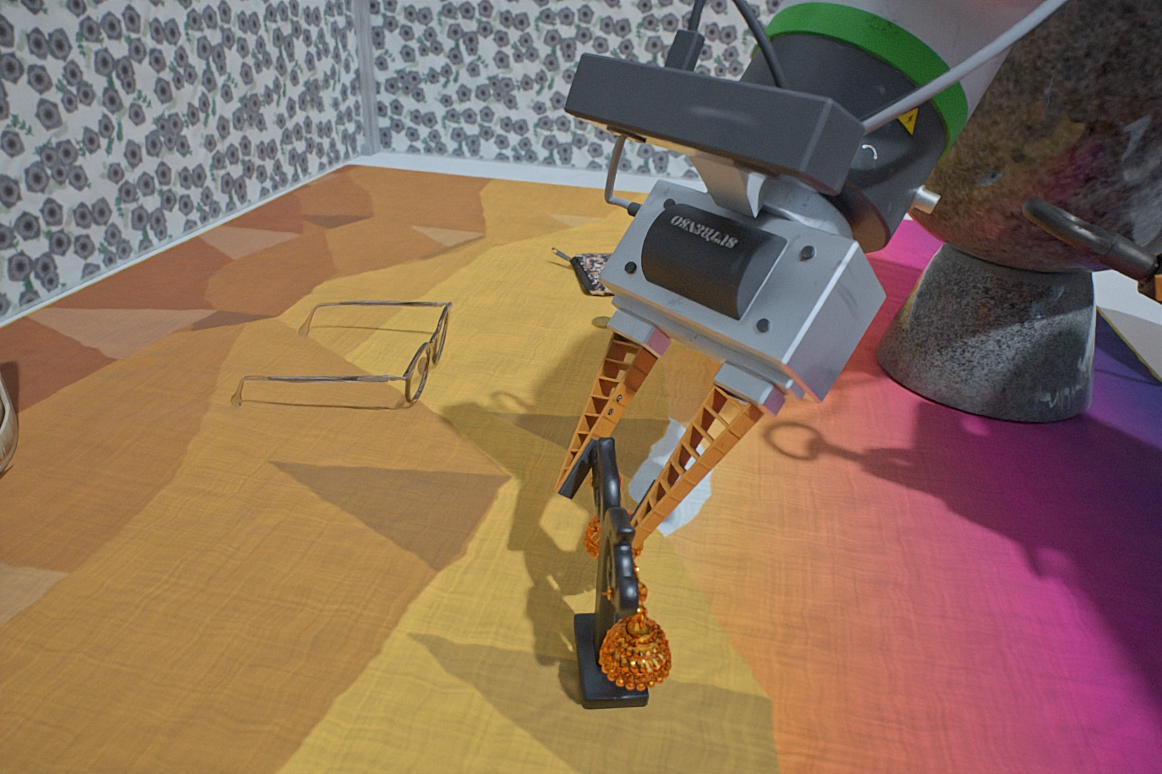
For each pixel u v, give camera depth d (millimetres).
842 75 316
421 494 489
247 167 1008
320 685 358
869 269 325
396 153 1332
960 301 606
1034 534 480
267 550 437
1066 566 454
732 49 1148
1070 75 451
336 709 347
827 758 336
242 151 993
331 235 928
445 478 505
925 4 312
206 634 381
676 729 346
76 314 702
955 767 334
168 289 762
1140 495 522
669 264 340
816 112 249
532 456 532
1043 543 472
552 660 377
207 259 840
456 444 541
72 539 437
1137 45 430
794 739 344
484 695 357
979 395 603
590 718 349
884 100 315
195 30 876
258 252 866
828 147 256
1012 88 473
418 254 881
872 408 612
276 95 1048
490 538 455
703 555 450
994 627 408
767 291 324
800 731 347
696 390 626
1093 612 421
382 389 605
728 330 328
